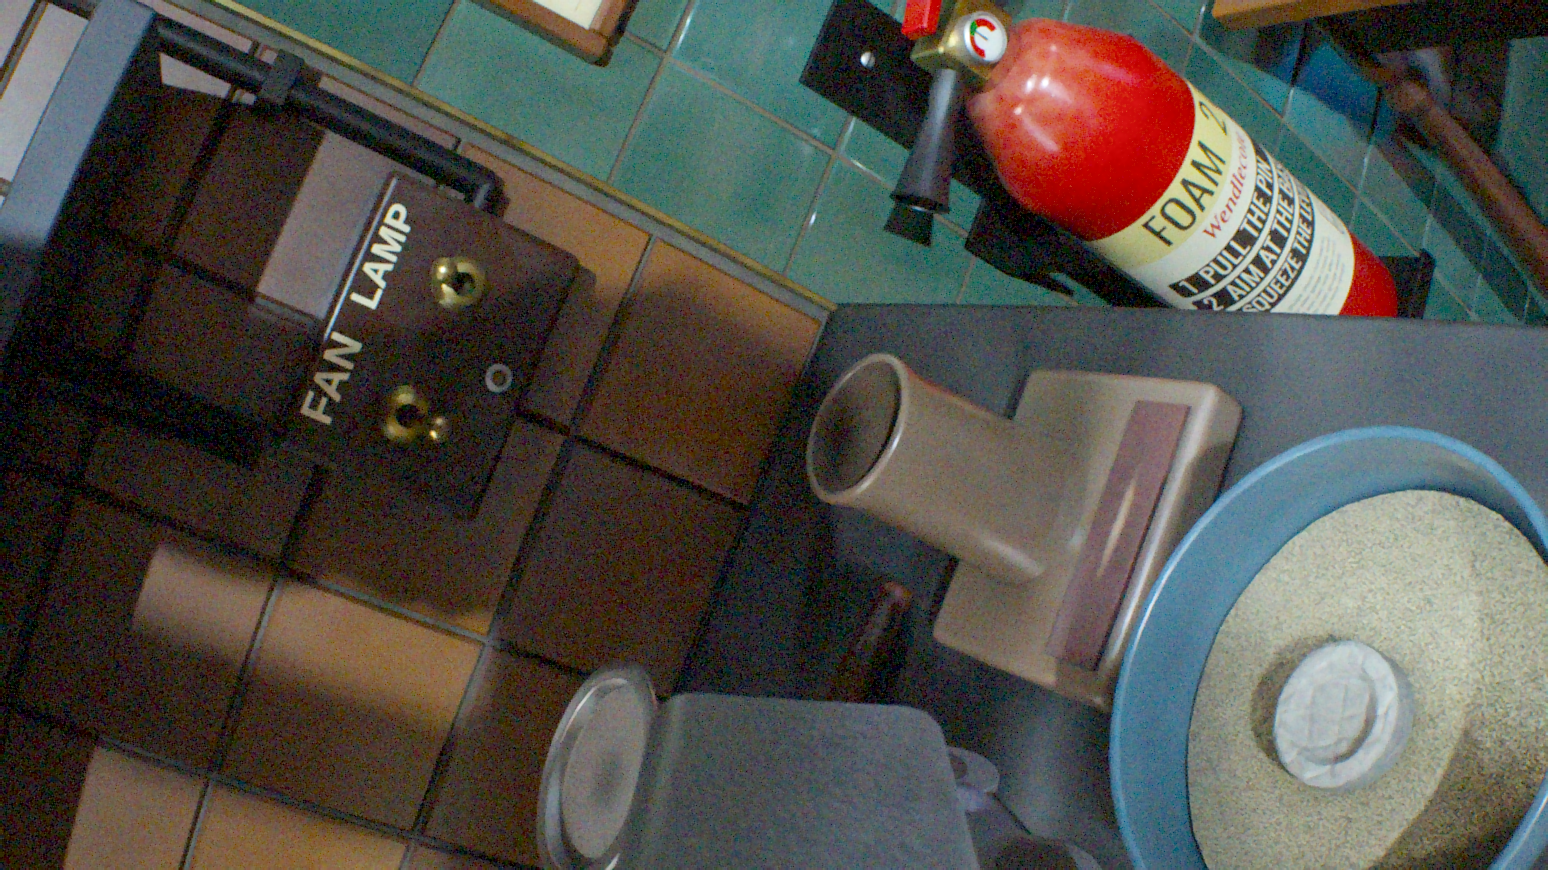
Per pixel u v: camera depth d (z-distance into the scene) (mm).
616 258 541
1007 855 108
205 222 457
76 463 443
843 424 379
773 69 585
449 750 533
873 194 619
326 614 498
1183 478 341
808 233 604
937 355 506
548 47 532
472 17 514
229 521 475
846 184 611
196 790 477
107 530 450
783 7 583
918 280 637
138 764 464
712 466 575
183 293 455
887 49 607
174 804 472
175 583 466
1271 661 264
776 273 576
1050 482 367
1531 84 945
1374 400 311
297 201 473
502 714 540
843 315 587
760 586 557
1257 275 585
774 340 583
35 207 303
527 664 544
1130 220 557
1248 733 262
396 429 457
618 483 554
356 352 452
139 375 446
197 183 454
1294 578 269
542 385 533
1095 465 373
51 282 347
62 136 304
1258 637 272
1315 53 777
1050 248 587
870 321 563
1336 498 266
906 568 469
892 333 543
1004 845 110
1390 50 659
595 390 545
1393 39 646
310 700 498
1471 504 233
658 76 560
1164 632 281
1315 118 781
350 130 464
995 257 638
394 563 509
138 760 463
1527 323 962
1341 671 239
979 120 553
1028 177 556
